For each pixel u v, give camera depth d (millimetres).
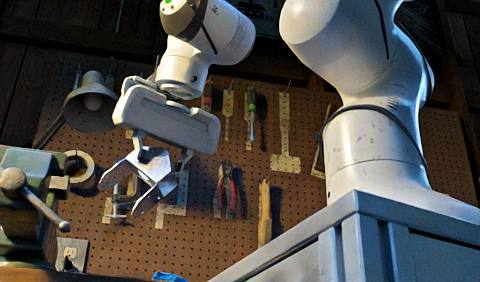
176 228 1660
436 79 2400
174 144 1022
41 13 2125
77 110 1446
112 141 1763
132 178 1712
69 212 1614
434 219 350
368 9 647
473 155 2104
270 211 1757
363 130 602
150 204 942
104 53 2066
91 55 2075
